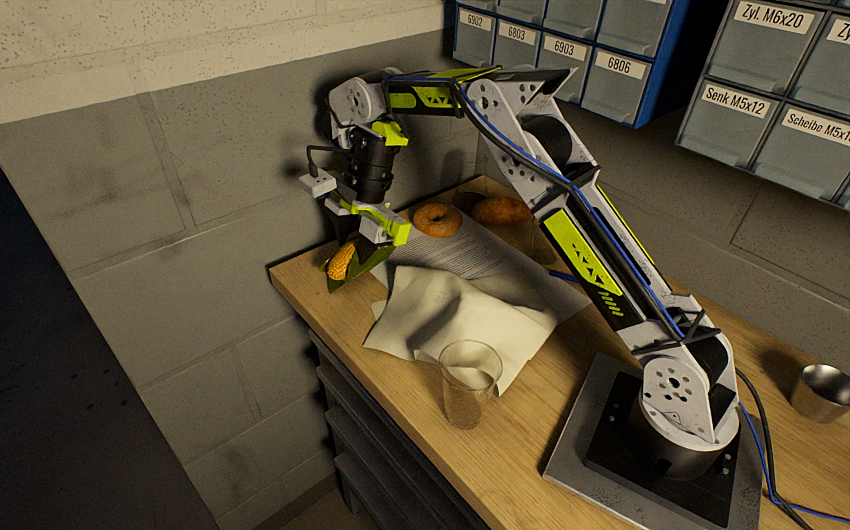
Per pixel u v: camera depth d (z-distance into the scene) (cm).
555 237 49.1
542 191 48.2
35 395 166.1
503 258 83.6
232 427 100.2
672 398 47.9
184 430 91.9
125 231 65.6
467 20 73.6
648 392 49.7
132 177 62.6
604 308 49.0
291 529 135.2
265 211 78.2
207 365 87.2
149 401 83.1
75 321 191.9
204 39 59.8
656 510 51.0
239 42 62.5
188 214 70.3
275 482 121.2
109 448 152.2
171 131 62.8
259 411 103.2
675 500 50.4
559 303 75.6
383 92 57.6
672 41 55.0
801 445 58.2
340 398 83.6
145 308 73.5
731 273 72.8
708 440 47.1
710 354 46.4
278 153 74.3
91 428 157.2
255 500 119.7
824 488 54.3
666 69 57.5
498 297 75.5
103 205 62.1
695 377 44.9
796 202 62.6
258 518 124.9
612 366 65.2
